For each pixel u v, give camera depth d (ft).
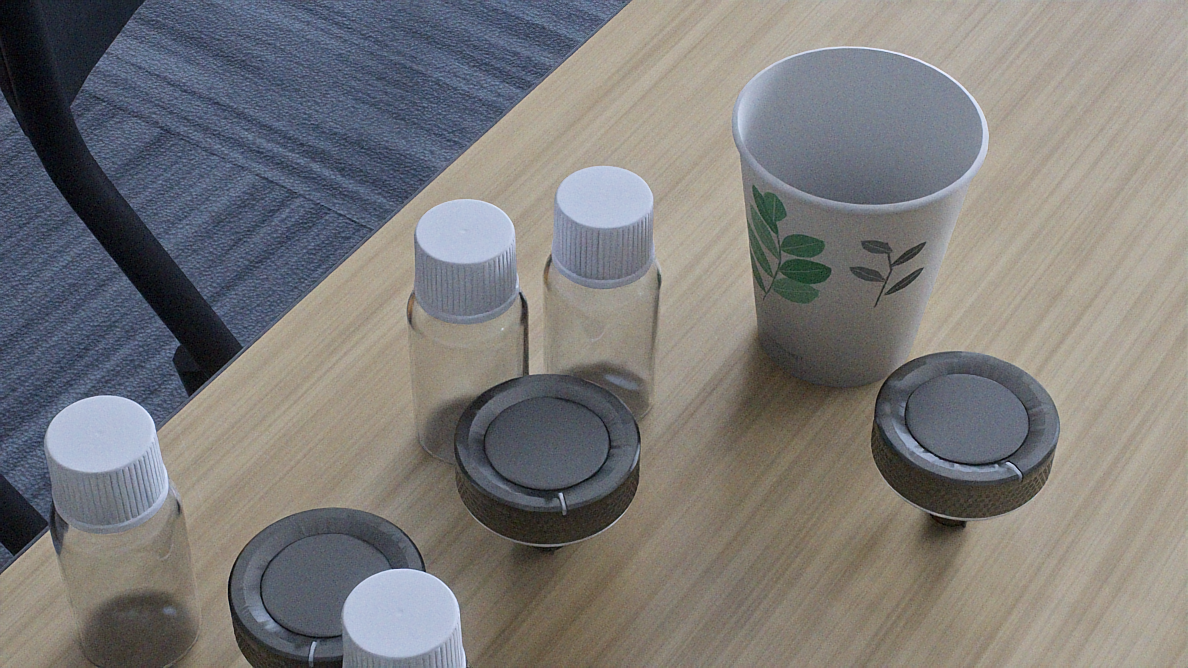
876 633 2.268
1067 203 2.726
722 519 2.370
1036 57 2.925
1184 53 2.935
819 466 2.424
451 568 2.320
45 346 5.948
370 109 6.647
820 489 2.401
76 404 2.083
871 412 2.480
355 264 2.637
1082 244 2.675
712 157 2.778
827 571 2.323
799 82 2.454
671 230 2.684
